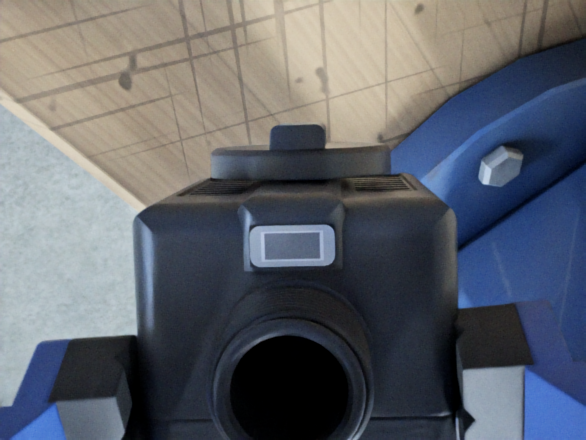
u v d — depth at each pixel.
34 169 1.381
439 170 0.272
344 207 0.135
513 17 0.267
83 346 0.142
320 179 0.157
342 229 0.135
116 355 0.139
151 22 0.223
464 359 0.130
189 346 0.138
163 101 0.241
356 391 0.116
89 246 1.529
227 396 0.117
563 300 0.270
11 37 0.212
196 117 0.248
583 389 0.121
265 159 0.157
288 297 0.124
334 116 0.267
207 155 0.259
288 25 0.239
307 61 0.250
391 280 0.135
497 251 0.288
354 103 0.267
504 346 0.131
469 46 0.268
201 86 0.242
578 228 0.278
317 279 0.136
